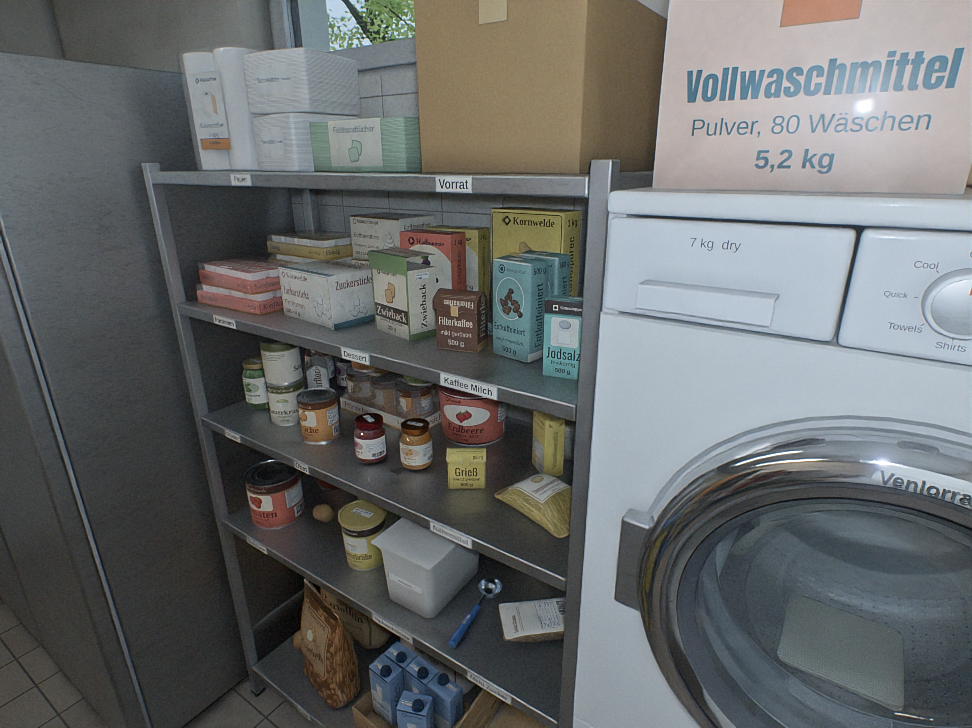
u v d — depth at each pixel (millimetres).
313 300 1241
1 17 2282
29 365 1292
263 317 1331
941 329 415
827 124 493
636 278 559
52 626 1873
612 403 621
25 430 1332
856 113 480
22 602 2080
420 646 1275
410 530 1362
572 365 933
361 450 1306
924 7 438
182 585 1725
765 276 491
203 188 1541
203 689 1864
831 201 450
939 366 442
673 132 561
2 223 1203
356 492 1241
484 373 970
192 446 1662
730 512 532
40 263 1272
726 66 520
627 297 570
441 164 934
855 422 495
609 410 626
